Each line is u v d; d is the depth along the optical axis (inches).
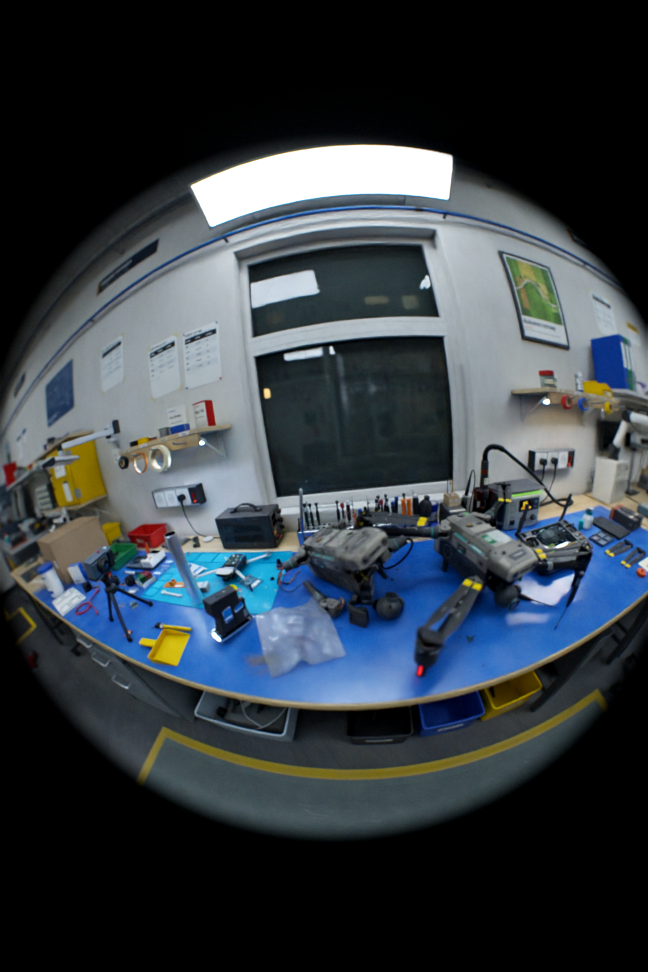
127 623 19.94
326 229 26.27
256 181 16.03
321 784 17.56
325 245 29.66
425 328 33.92
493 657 13.63
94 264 24.17
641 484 28.32
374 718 28.75
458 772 15.27
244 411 37.65
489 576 19.94
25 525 39.96
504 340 30.24
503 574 15.84
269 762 21.33
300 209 24.46
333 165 14.42
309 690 14.31
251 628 21.29
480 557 18.75
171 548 22.29
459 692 12.02
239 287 32.81
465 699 27.08
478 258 25.30
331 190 19.77
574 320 25.37
